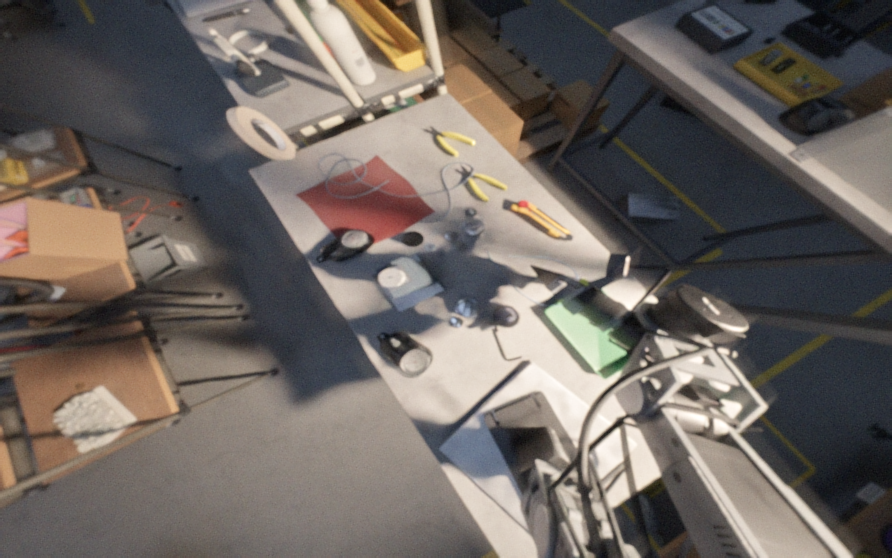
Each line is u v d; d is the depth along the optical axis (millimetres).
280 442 1093
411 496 1039
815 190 528
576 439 375
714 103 568
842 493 1040
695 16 599
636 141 1525
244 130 413
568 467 238
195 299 1265
